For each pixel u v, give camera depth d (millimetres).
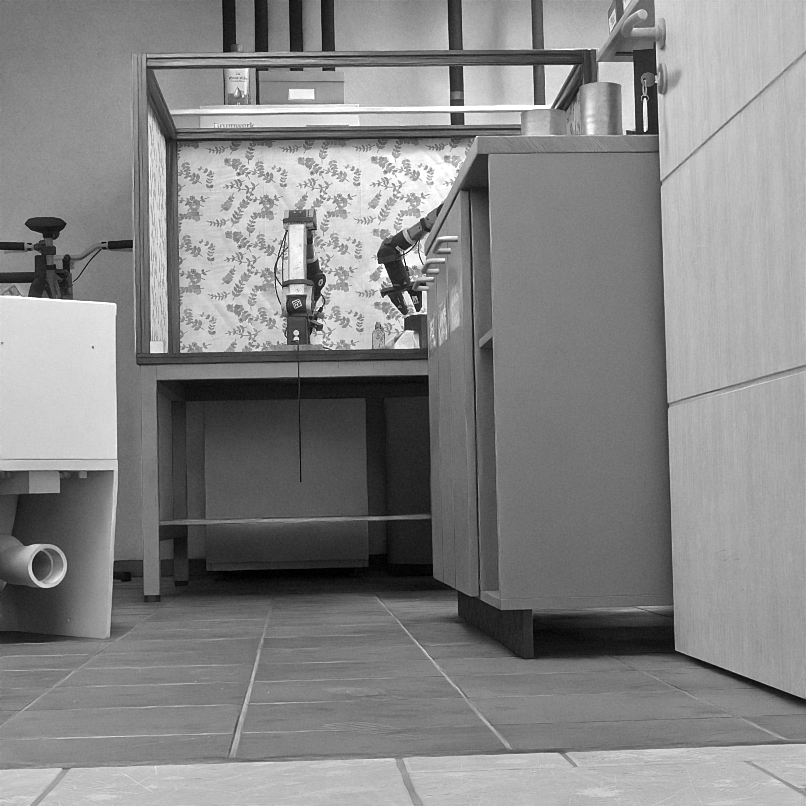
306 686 2566
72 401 3578
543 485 2937
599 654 2989
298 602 4850
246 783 1670
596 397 2952
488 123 7176
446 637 3450
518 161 2967
